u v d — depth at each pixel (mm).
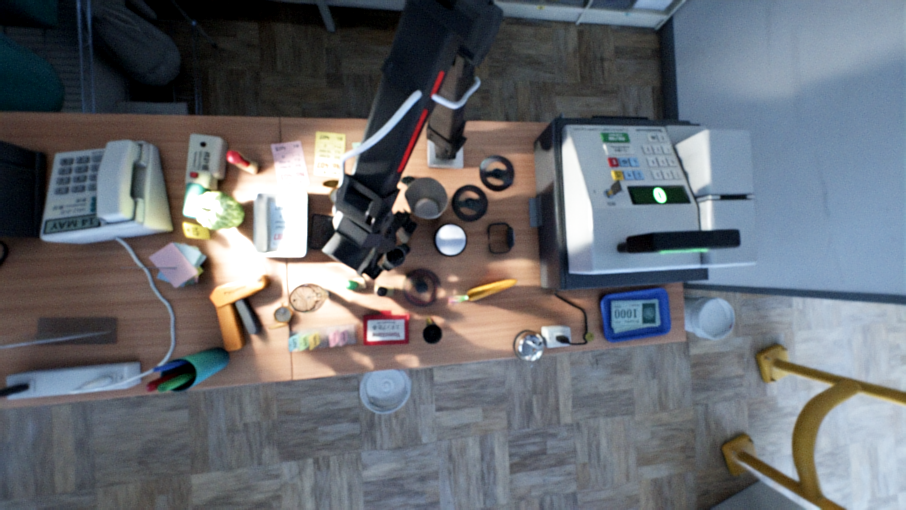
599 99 1711
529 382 1630
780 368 1786
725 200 525
